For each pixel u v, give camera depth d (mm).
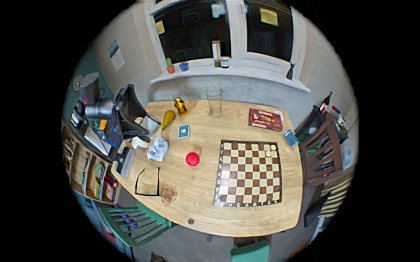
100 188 471
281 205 225
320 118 385
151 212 459
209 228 225
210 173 366
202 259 305
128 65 533
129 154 437
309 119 566
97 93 75
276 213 210
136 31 234
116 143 635
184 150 442
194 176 364
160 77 687
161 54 614
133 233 412
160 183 351
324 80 231
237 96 731
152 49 519
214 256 347
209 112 575
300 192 224
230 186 318
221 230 215
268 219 204
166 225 401
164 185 345
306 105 527
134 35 263
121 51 356
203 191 324
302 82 440
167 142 480
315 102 444
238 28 342
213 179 350
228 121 516
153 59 593
